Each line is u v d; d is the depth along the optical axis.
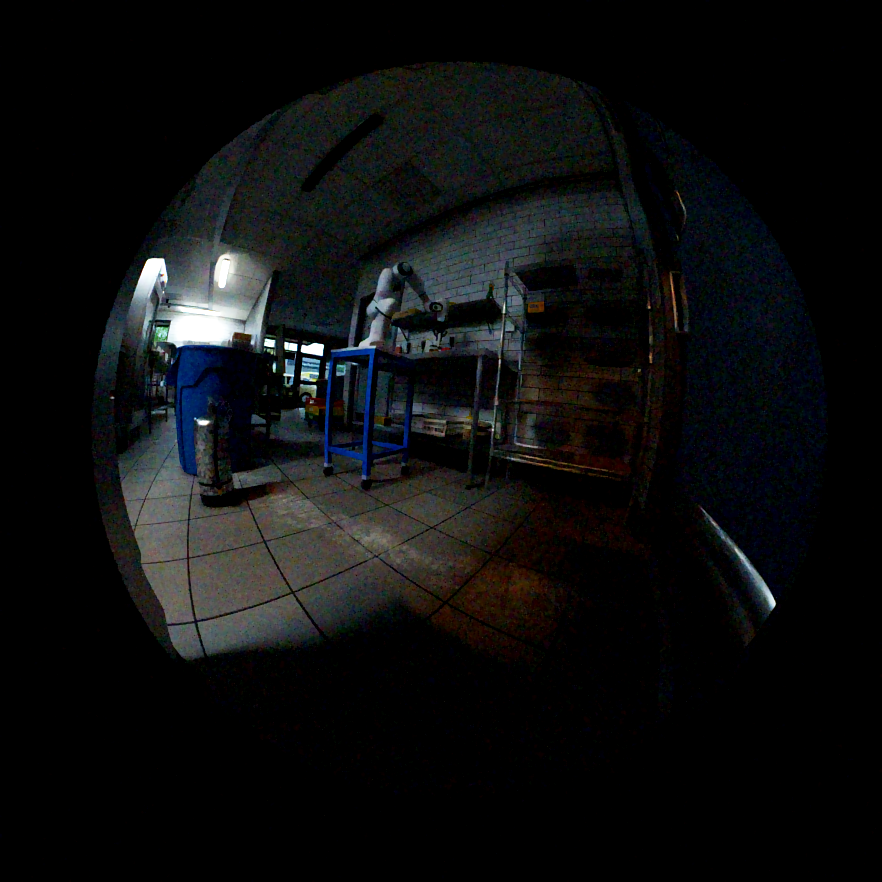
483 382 2.026
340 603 0.467
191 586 0.286
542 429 1.749
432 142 1.111
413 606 0.510
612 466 1.103
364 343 1.313
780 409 0.166
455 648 0.392
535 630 0.446
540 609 0.519
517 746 0.152
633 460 1.376
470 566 0.710
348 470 1.570
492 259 1.914
